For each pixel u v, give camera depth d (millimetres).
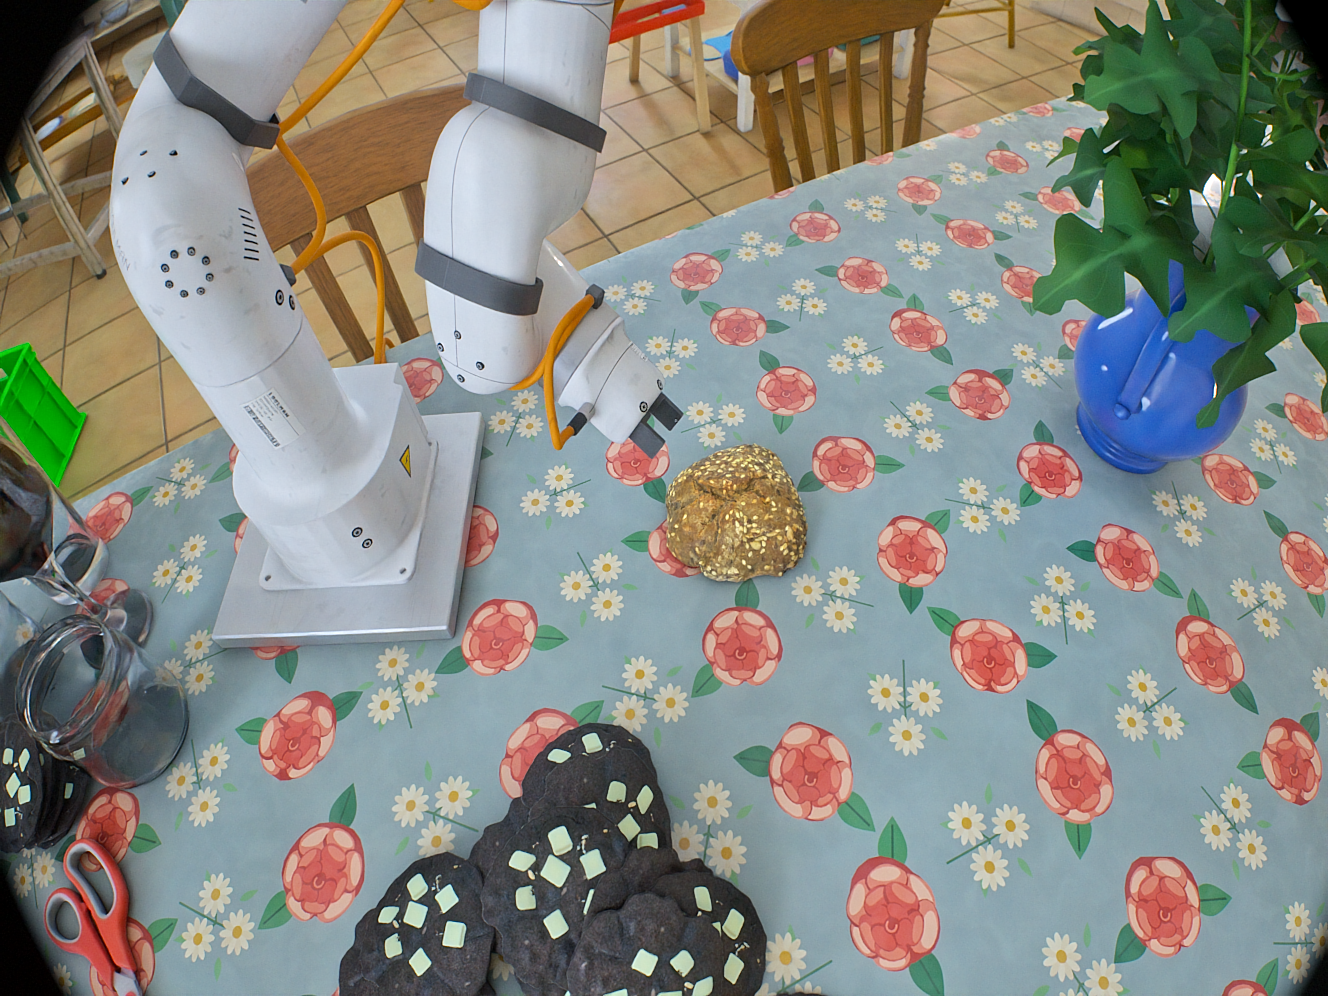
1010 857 401
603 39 368
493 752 446
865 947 378
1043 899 387
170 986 362
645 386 488
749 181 2190
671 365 639
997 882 394
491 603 506
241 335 352
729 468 518
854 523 538
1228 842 395
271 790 431
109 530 551
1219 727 437
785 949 379
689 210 2105
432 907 378
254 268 342
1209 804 409
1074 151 491
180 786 431
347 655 485
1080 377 537
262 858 407
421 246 398
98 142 2704
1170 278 446
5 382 1531
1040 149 854
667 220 2078
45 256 1963
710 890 369
